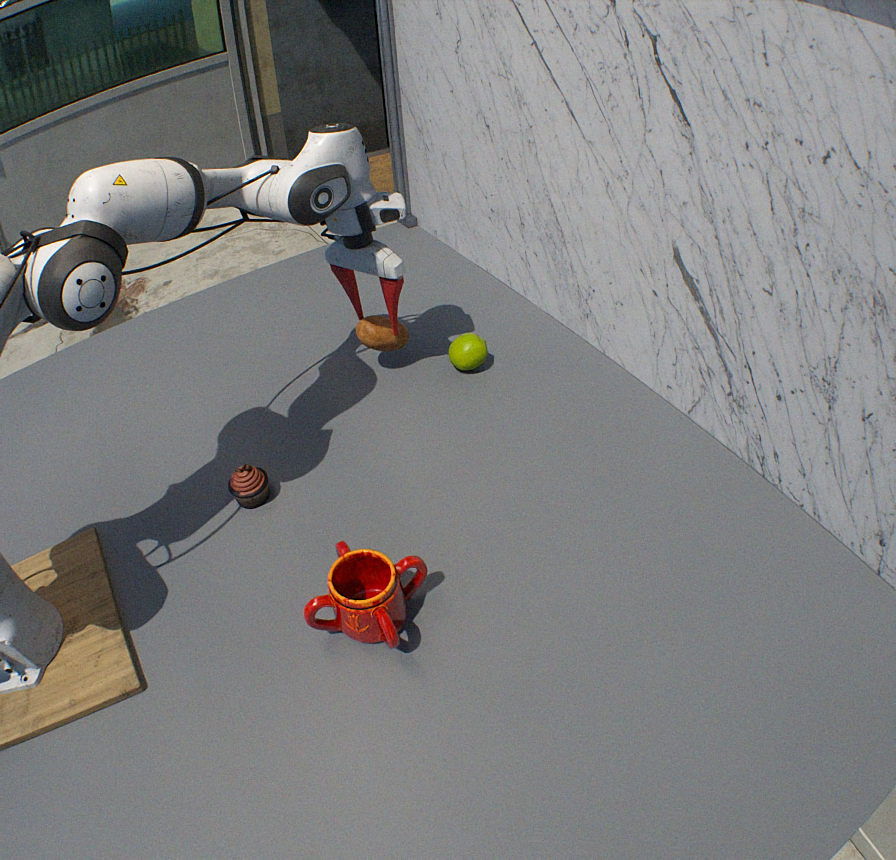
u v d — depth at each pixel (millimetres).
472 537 976
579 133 1066
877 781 622
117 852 618
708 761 691
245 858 629
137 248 3529
